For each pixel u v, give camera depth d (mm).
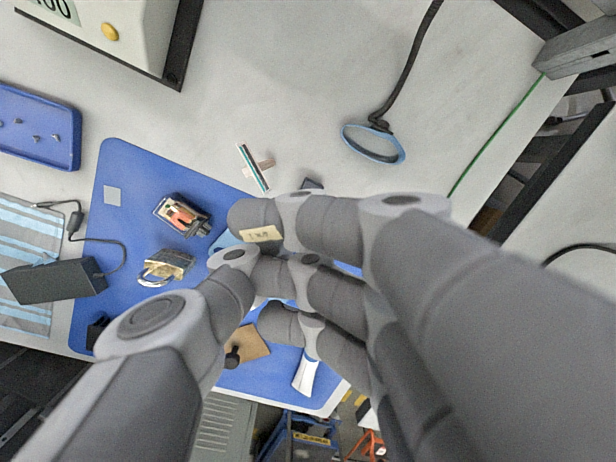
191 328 63
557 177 324
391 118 281
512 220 358
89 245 311
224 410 1437
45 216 294
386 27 248
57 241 307
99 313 350
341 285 76
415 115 281
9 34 231
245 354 390
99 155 273
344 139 269
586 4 265
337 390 447
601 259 376
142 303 73
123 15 193
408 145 293
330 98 269
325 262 91
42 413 394
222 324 76
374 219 51
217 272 88
